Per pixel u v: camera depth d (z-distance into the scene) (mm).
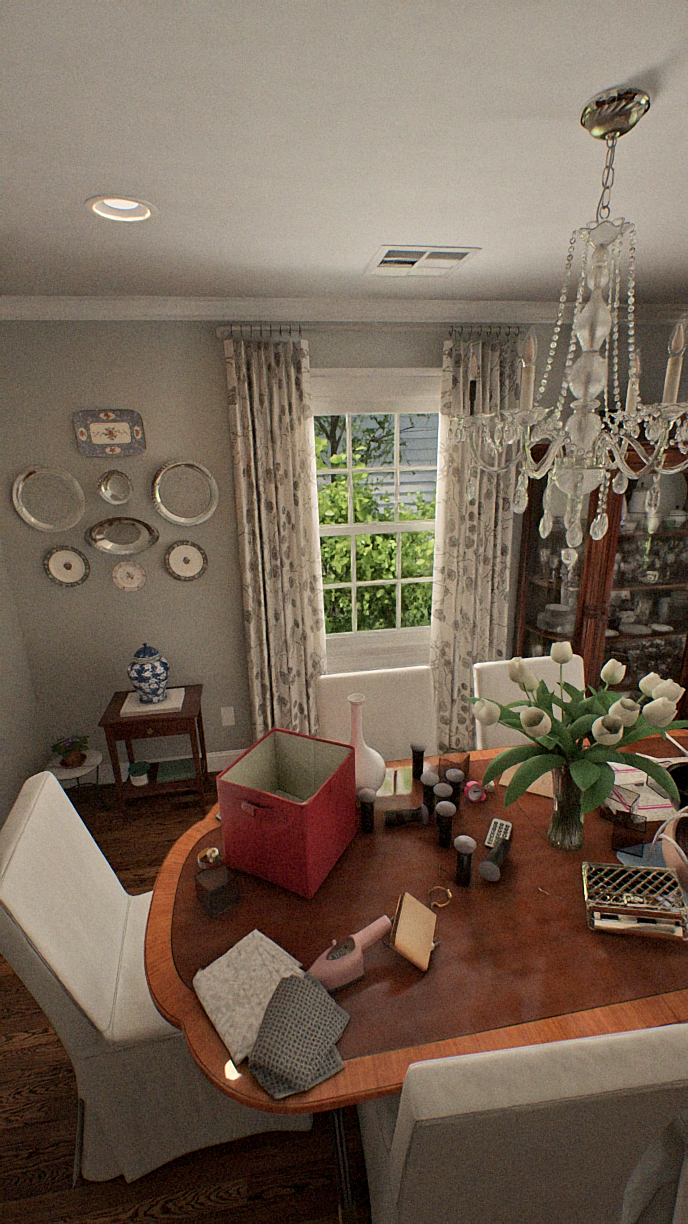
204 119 1057
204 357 2502
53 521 2599
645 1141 926
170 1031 1317
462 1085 758
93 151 1160
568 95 1009
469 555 2884
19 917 1141
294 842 1301
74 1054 1267
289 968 1142
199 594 2835
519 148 1196
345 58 896
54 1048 1730
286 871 1348
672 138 1166
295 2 776
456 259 1935
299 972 1129
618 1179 1015
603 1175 994
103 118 1043
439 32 842
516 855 1464
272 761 1599
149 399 2517
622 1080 765
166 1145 1412
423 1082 761
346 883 1388
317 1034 1012
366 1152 1373
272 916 1297
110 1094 1329
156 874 2427
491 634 3035
